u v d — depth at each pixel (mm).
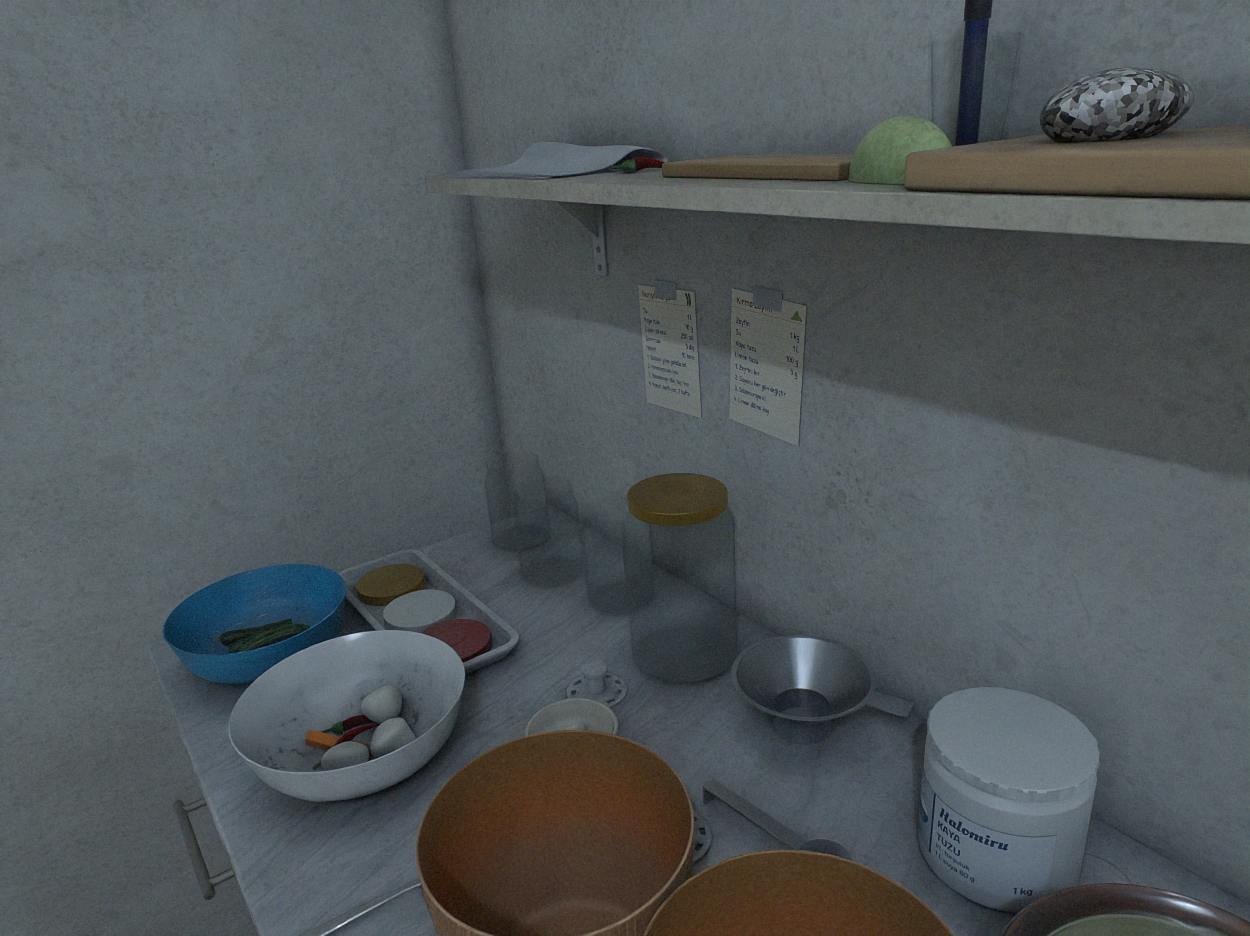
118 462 1152
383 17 1194
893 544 833
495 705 926
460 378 1414
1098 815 733
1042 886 637
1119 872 681
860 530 863
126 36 1033
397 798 808
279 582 1100
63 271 1060
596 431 1224
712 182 678
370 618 1066
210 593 1060
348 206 1235
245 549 1284
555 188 812
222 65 1098
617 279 1081
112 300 1098
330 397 1296
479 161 1281
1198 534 605
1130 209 416
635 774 638
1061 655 719
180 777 1322
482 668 990
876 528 845
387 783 775
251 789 832
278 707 884
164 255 1118
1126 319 604
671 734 864
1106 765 714
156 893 1351
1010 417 696
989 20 623
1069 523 680
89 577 1170
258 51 1117
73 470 1124
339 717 907
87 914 1297
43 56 993
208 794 831
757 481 970
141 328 1125
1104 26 565
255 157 1148
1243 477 572
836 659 877
